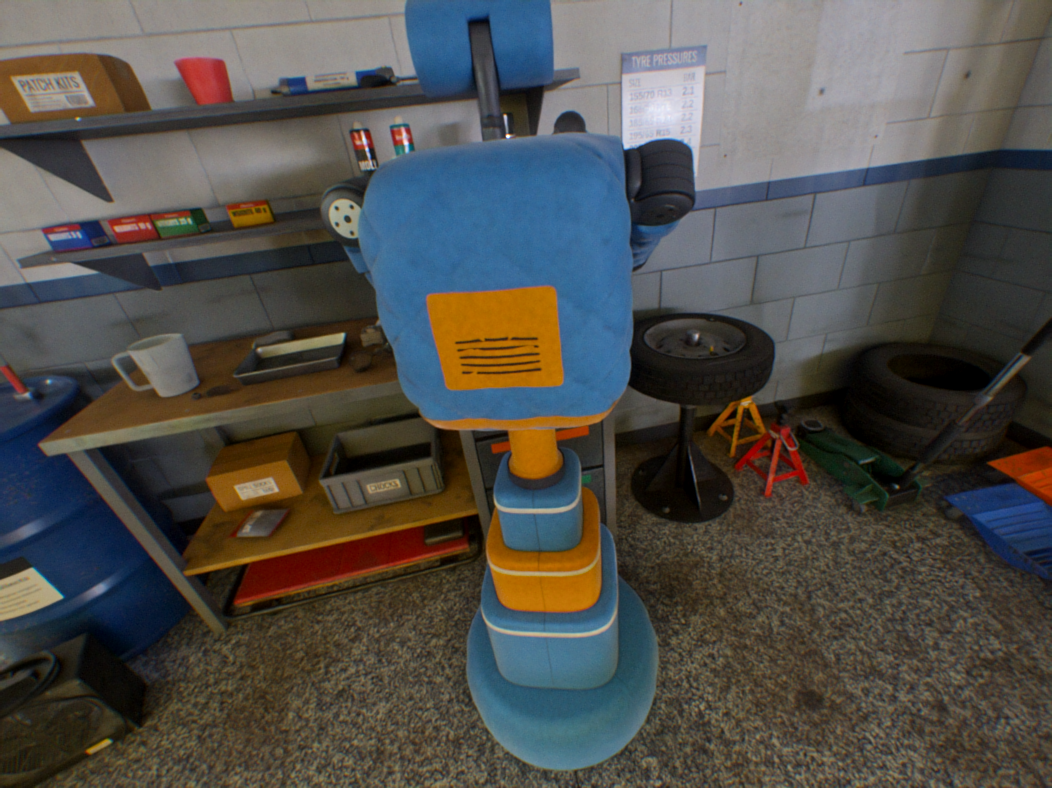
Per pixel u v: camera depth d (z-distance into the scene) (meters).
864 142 1.758
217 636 1.587
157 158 1.360
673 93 1.539
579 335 0.640
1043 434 1.925
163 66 1.263
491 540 1.039
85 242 1.165
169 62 1.262
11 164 1.303
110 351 1.601
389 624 1.561
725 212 1.790
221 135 1.363
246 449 1.713
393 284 0.627
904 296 2.170
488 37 0.608
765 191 1.779
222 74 1.095
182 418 1.163
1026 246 1.862
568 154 0.554
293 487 1.690
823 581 1.538
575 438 1.475
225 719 1.346
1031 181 1.807
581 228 0.574
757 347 1.497
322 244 1.564
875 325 2.223
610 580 1.105
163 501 1.937
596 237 0.581
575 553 0.984
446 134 1.475
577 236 0.577
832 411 2.368
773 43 1.529
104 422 1.182
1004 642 1.315
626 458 2.204
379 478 1.558
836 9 1.515
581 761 1.121
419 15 0.597
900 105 1.716
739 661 1.343
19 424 1.222
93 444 1.148
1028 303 1.891
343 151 1.443
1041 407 1.914
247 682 1.436
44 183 1.338
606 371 0.677
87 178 1.298
